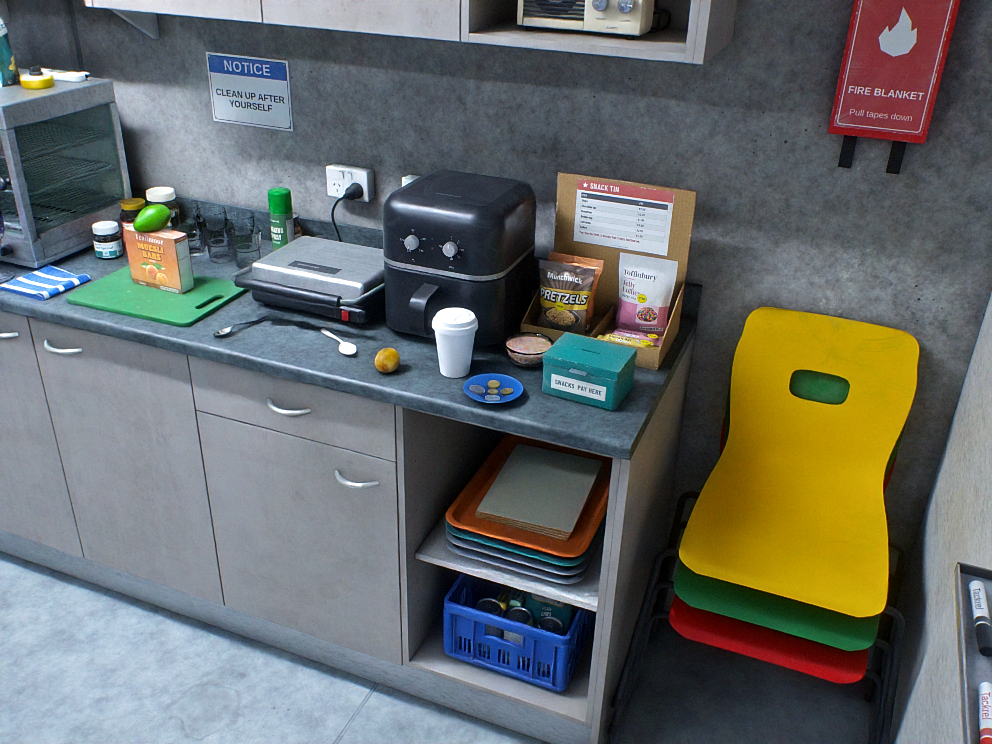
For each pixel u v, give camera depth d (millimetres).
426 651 2161
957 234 1823
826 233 1918
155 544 2300
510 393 1746
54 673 2284
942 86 1721
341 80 2190
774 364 2028
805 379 2038
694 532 1860
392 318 1939
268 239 2459
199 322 2006
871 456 1990
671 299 2002
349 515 1991
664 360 1910
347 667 2303
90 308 2053
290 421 1935
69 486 2331
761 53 1815
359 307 1974
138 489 2230
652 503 2040
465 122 2117
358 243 2355
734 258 2015
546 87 2009
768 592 1843
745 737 2173
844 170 1851
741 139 1900
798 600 1727
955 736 1336
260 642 2396
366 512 1967
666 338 1898
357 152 2259
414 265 1854
